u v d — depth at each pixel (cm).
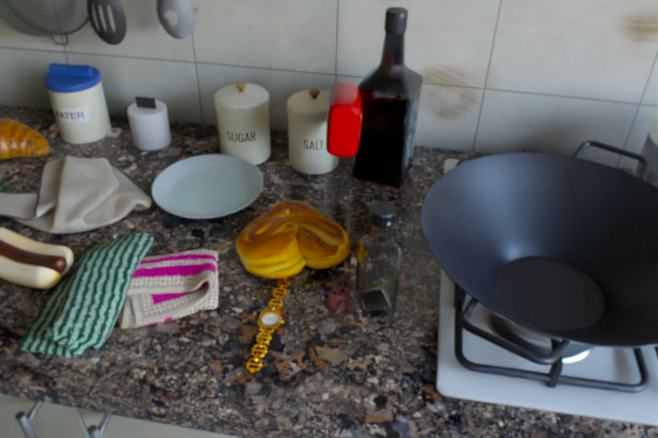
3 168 98.3
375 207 67.1
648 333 58.5
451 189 73.3
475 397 63.9
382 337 71.1
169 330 71.2
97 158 101.3
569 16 89.1
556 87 96.1
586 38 90.6
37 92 113.7
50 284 73.7
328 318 73.4
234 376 66.1
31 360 67.1
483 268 71.2
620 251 71.9
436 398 64.4
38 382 64.8
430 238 65.0
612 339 59.3
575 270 73.4
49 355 67.8
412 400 64.1
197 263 77.1
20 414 69.4
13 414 77.3
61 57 108.2
